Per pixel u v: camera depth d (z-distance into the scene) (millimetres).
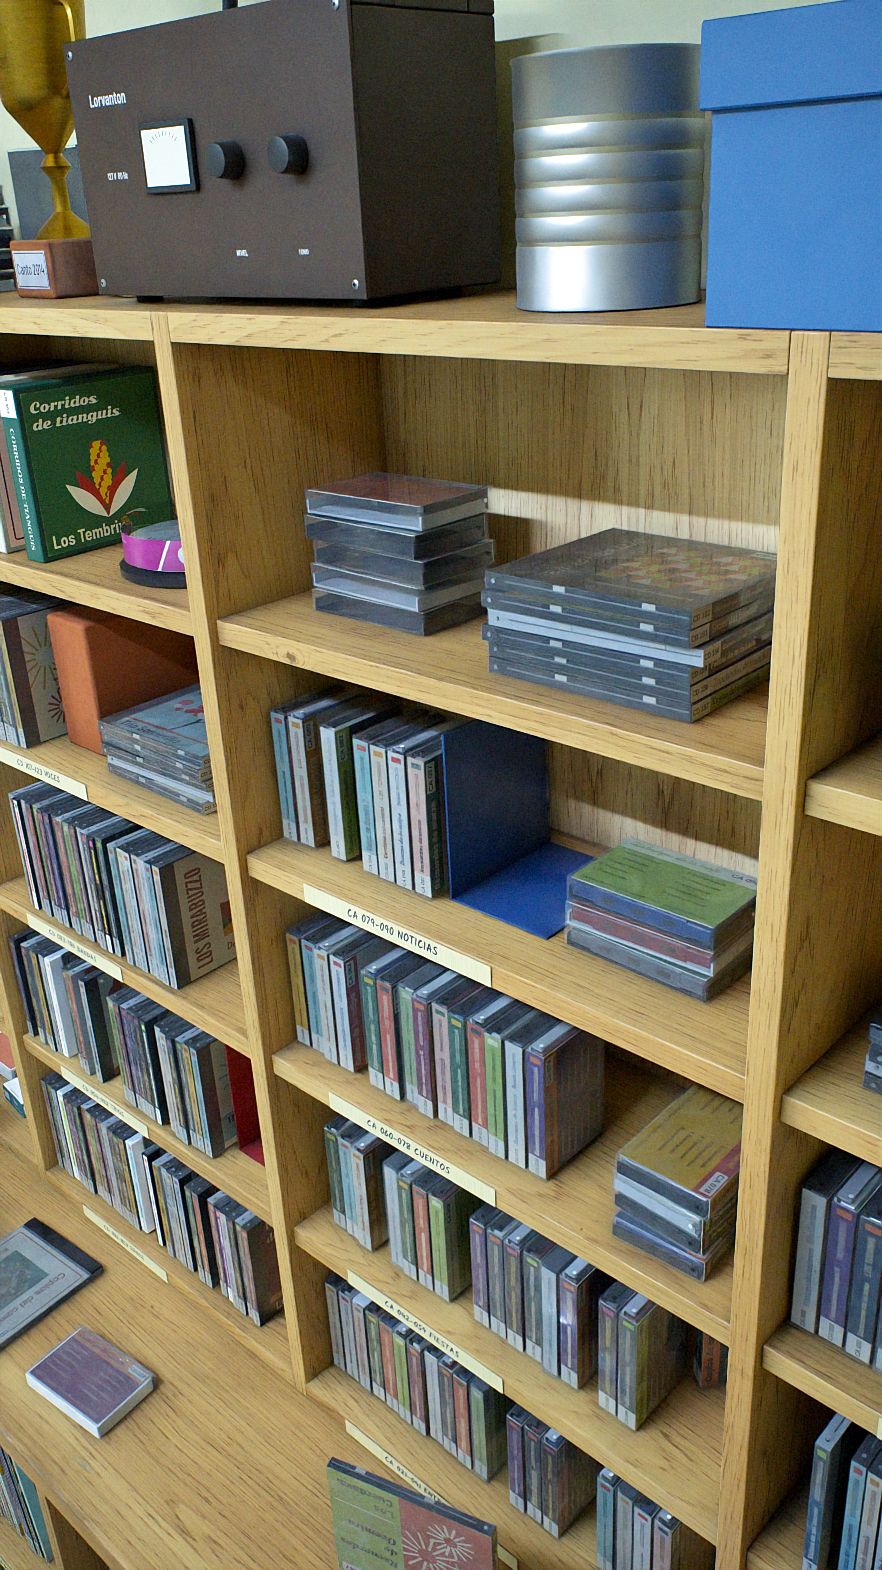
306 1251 1124
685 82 620
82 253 985
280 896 1011
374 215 722
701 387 775
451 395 911
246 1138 1224
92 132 849
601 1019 765
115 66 811
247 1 927
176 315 800
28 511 1050
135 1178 1353
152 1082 1240
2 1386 1235
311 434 917
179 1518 1102
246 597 911
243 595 908
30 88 935
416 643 826
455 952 836
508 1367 982
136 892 1134
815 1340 766
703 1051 725
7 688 1167
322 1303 1186
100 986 1291
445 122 743
